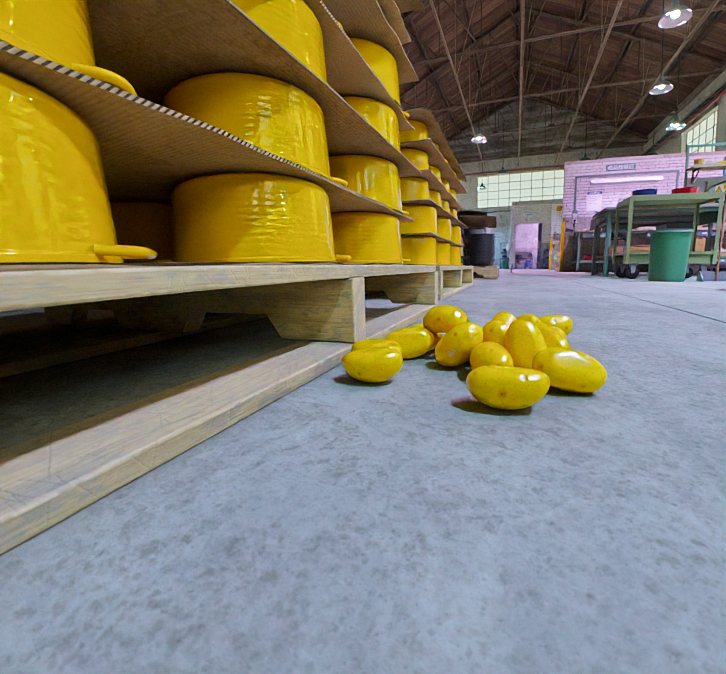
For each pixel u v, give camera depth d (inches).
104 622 4.71
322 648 4.45
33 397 14.54
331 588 5.42
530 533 6.43
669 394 12.96
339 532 6.69
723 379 14.32
